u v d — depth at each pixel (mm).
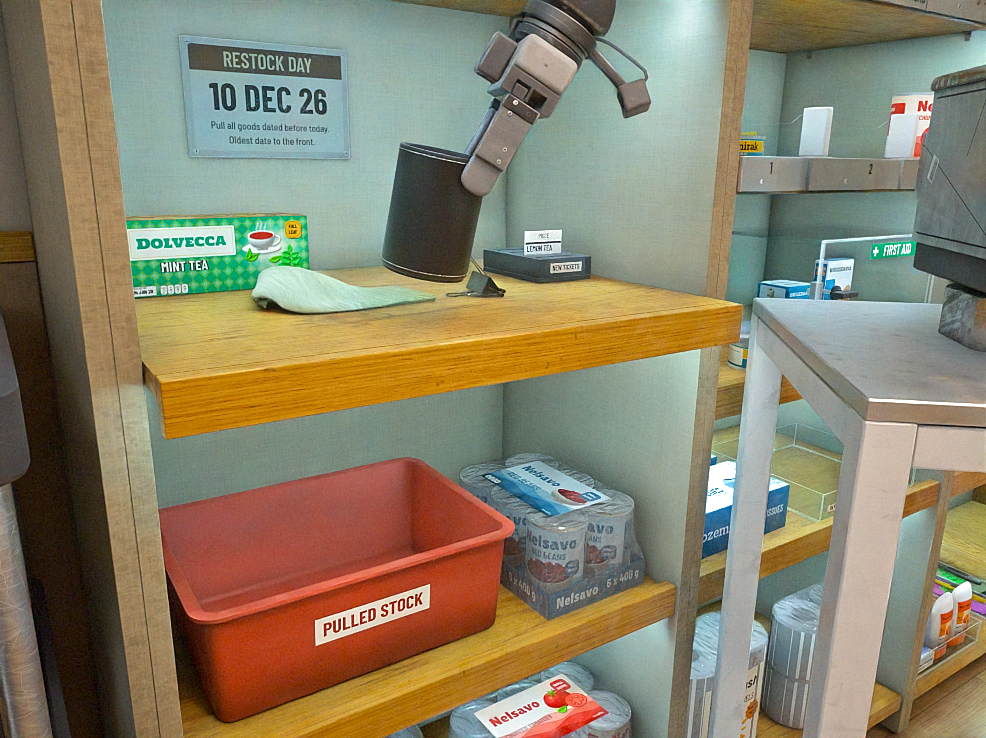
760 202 1519
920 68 1264
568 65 633
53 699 705
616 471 1061
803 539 1129
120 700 721
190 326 696
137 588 606
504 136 642
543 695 1091
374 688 808
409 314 763
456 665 828
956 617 1565
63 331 693
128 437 576
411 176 662
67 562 976
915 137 1088
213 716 765
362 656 817
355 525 1051
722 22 818
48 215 657
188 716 764
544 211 1117
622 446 1044
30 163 758
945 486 1333
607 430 1066
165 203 930
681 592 991
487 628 911
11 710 473
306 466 1112
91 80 511
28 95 663
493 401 1270
